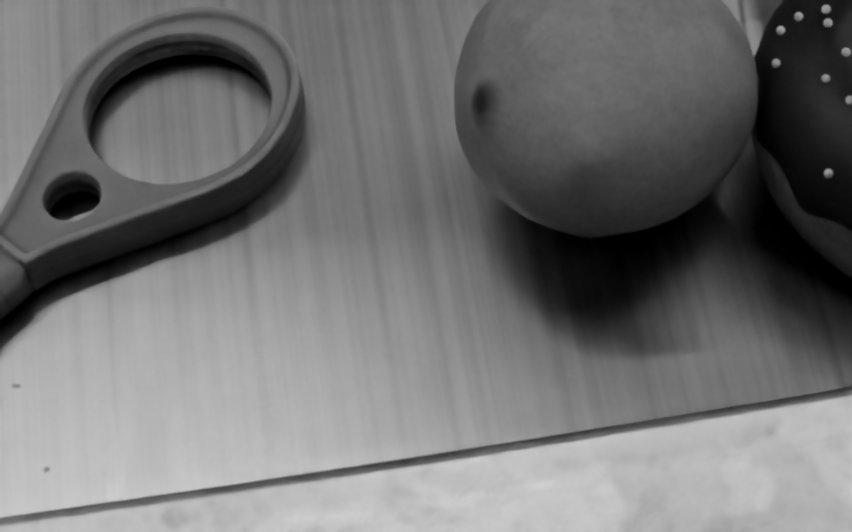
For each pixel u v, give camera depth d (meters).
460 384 0.480
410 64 0.536
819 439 0.368
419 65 0.535
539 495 0.366
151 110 0.533
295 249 0.505
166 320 0.495
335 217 0.509
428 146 0.520
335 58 0.539
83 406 0.483
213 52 0.537
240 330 0.492
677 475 0.366
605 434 0.372
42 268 0.496
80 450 0.476
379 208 0.510
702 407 0.472
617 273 0.494
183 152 0.524
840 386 0.472
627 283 0.493
